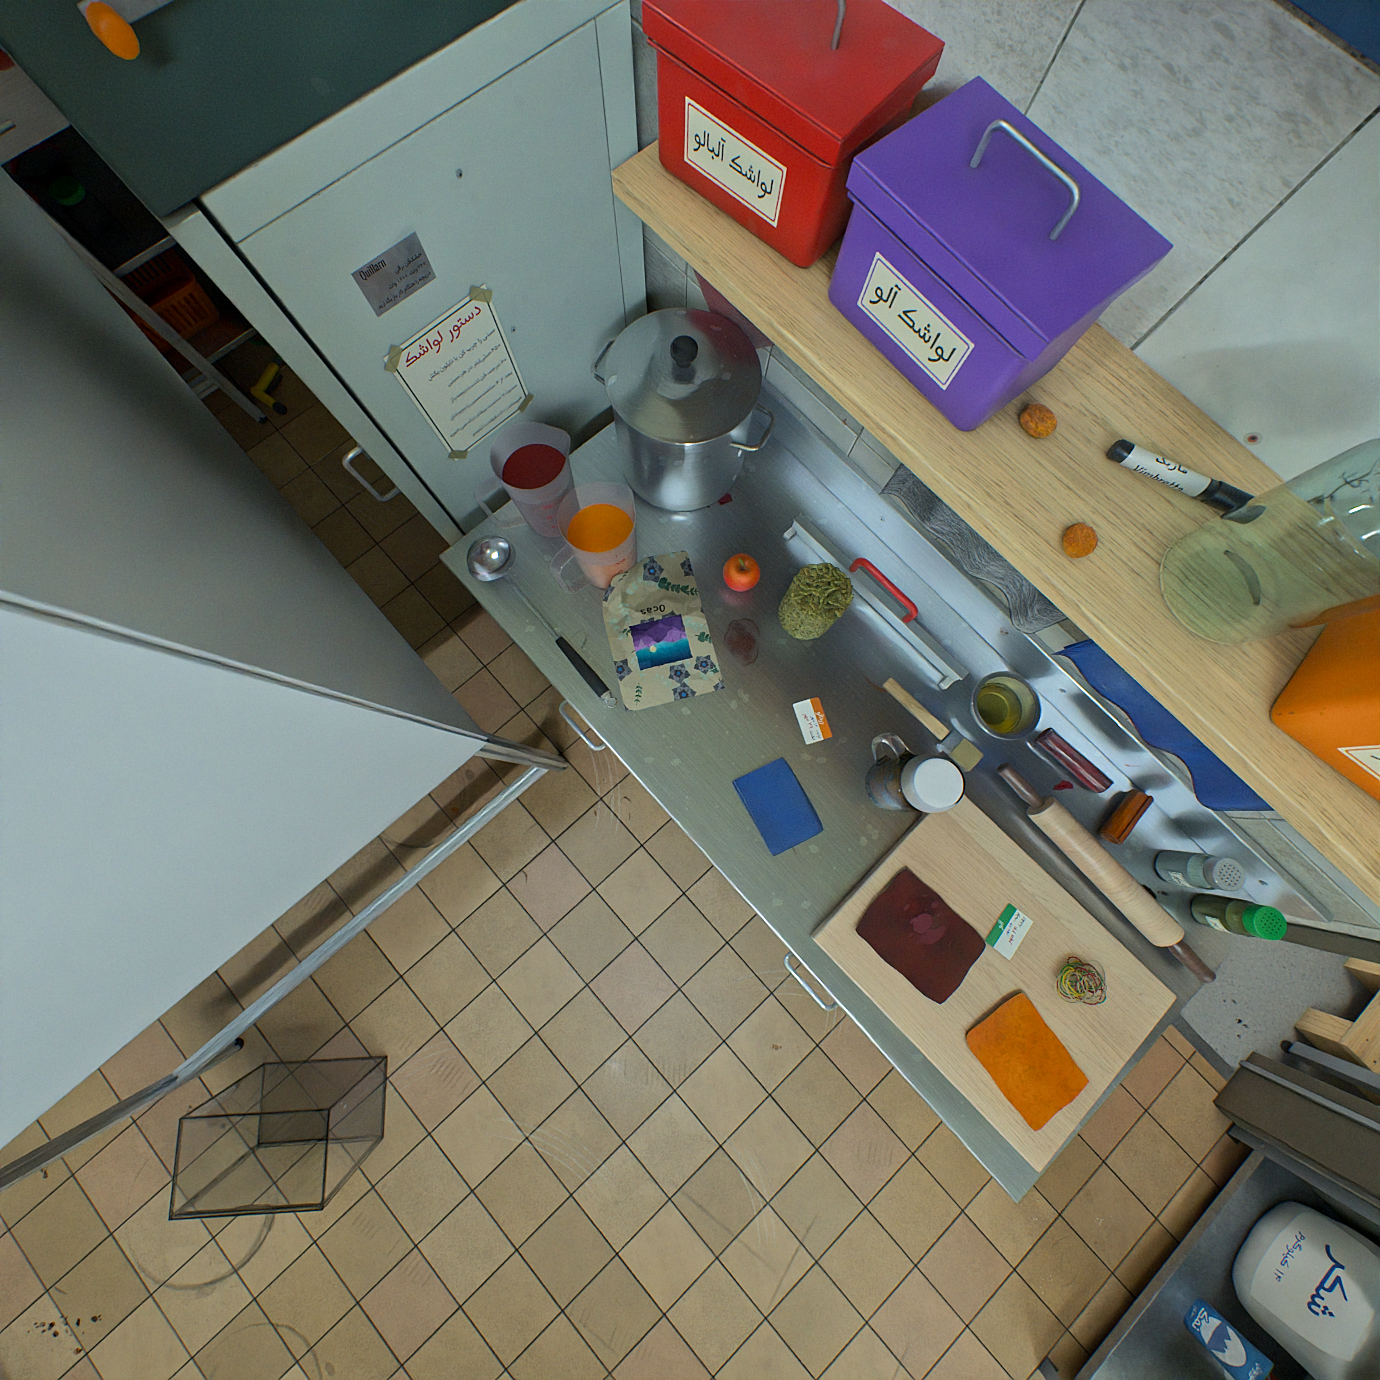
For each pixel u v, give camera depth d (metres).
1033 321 0.356
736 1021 1.589
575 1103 1.542
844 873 0.820
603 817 1.686
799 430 0.884
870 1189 1.518
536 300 0.774
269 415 1.912
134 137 0.417
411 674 0.783
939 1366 1.447
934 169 0.377
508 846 1.665
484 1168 1.509
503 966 1.603
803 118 0.388
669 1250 1.482
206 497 0.602
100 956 0.556
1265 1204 1.442
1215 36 0.338
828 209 0.441
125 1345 1.419
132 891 0.504
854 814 0.837
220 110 0.437
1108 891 0.792
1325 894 0.738
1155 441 0.465
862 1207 1.510
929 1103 0.766
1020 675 0.882
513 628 0.879
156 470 0.533
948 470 0.456
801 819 0.814
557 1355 1.434
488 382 0.824
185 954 0.704
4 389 0.395
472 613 1.797
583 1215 1.493
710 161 0.465
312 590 0.678
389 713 0.593
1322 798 0.413
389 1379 1.418
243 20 0.411
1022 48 0.406
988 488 0.454
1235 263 0.399
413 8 0.468
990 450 0.460
